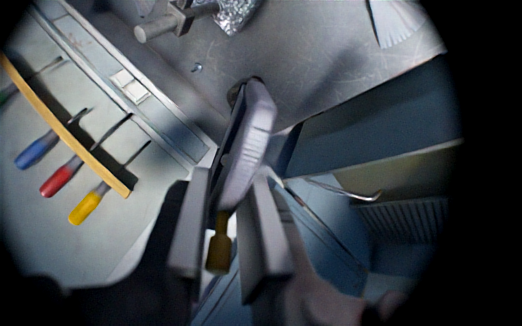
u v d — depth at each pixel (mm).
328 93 310
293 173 511
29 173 271
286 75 334
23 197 253
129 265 340
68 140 284
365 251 715
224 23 282
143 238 375
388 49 200
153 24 180
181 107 475
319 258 560
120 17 442
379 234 708
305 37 263
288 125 424
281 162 676
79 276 266
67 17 371
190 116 481
